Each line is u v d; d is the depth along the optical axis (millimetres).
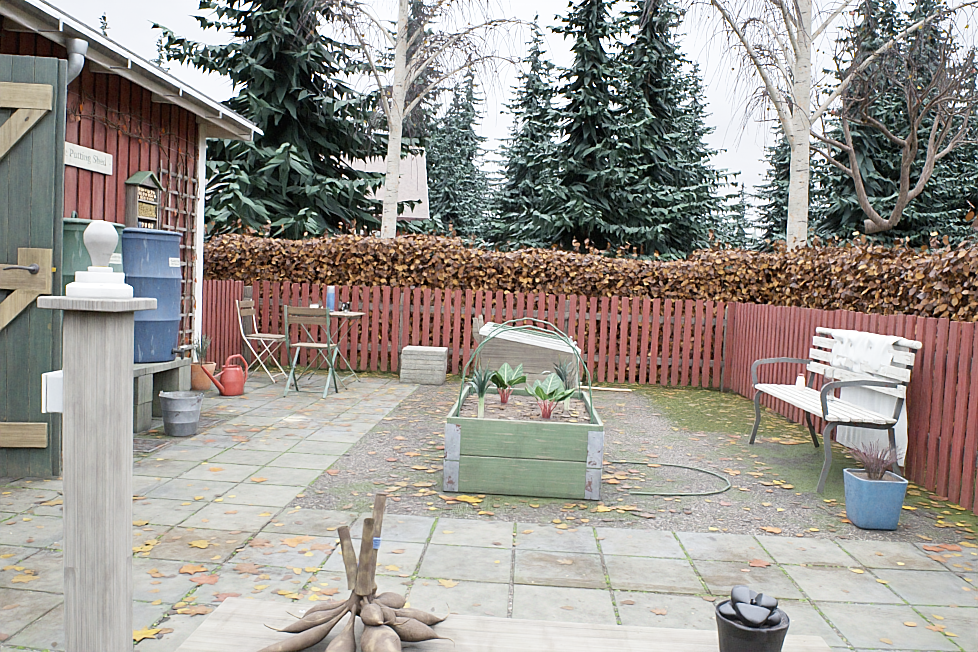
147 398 4908
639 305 8699
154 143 6129
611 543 3121
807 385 5266
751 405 7217
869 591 2680
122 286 1336
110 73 5467
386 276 9090
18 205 3529
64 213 5014
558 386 4170
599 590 2619
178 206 6593
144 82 5327
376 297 8251
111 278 1327
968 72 10027
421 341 9104
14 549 2716
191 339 6980
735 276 8642
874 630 2358
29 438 3578
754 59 9817
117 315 1335
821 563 2961
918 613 2499
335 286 8274
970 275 4748
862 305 6738
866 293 6085
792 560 2986
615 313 8093
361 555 908
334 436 5010
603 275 8922
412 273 9067
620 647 952
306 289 8297
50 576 2499
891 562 2989
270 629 959
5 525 2965
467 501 3639
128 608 1410
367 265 9097
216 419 5407
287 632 922
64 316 1312
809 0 10264
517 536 3164
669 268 8684
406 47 11451
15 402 3582
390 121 11441
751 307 7372
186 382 5478
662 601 2546
